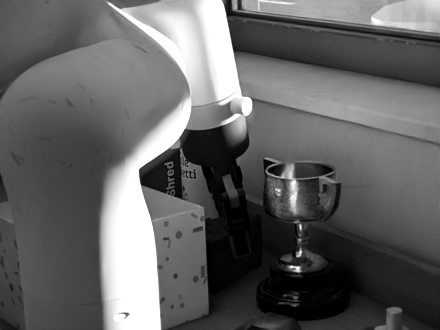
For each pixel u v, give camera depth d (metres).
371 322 1.045
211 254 1.122
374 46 1.287
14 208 0.678
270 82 1.272
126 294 0.683
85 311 0.675
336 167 1.175
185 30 1.013
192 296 1.060
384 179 1.108
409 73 1.242
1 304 1.083
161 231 1.019
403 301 1.058
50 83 0.638
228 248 1.144
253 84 1.269
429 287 1.021
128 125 0.655
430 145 1.039
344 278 1.136
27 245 0.678
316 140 1.198
